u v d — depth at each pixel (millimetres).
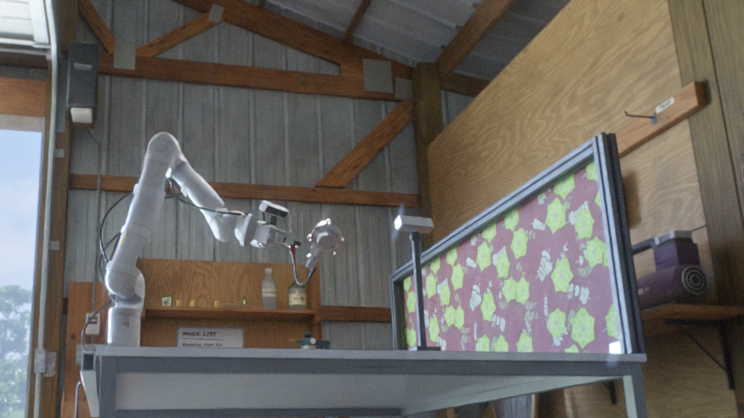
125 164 4421
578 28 3170
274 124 4712
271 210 2049
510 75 3714
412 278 3154
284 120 4752
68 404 3378
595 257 1965
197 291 4133
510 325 2369
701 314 2264
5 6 3783
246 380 1958
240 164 4592
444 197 4423
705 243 2448
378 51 5042
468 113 4151
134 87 4556
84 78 4093
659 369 2636
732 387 2315
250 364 1544
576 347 2031
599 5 3035
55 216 4068
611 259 1837
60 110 4218
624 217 1845
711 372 2406
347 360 1596
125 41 4569
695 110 2491
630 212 2812
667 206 2624
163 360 1505
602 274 1936
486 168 3928
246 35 4818
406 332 3208
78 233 4256
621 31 2896
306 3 4831
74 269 4205
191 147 4546
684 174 2549
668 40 2644
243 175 4575
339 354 1585
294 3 4870
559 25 3309
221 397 2430
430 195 4623
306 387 2174
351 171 4705
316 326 4146
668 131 2630
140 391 2178
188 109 4599
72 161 4351
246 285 4206
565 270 2092
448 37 4762
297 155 4697
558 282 2127
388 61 4967
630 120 2828
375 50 5016
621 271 1804
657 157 2680
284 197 4557
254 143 4651
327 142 4763
